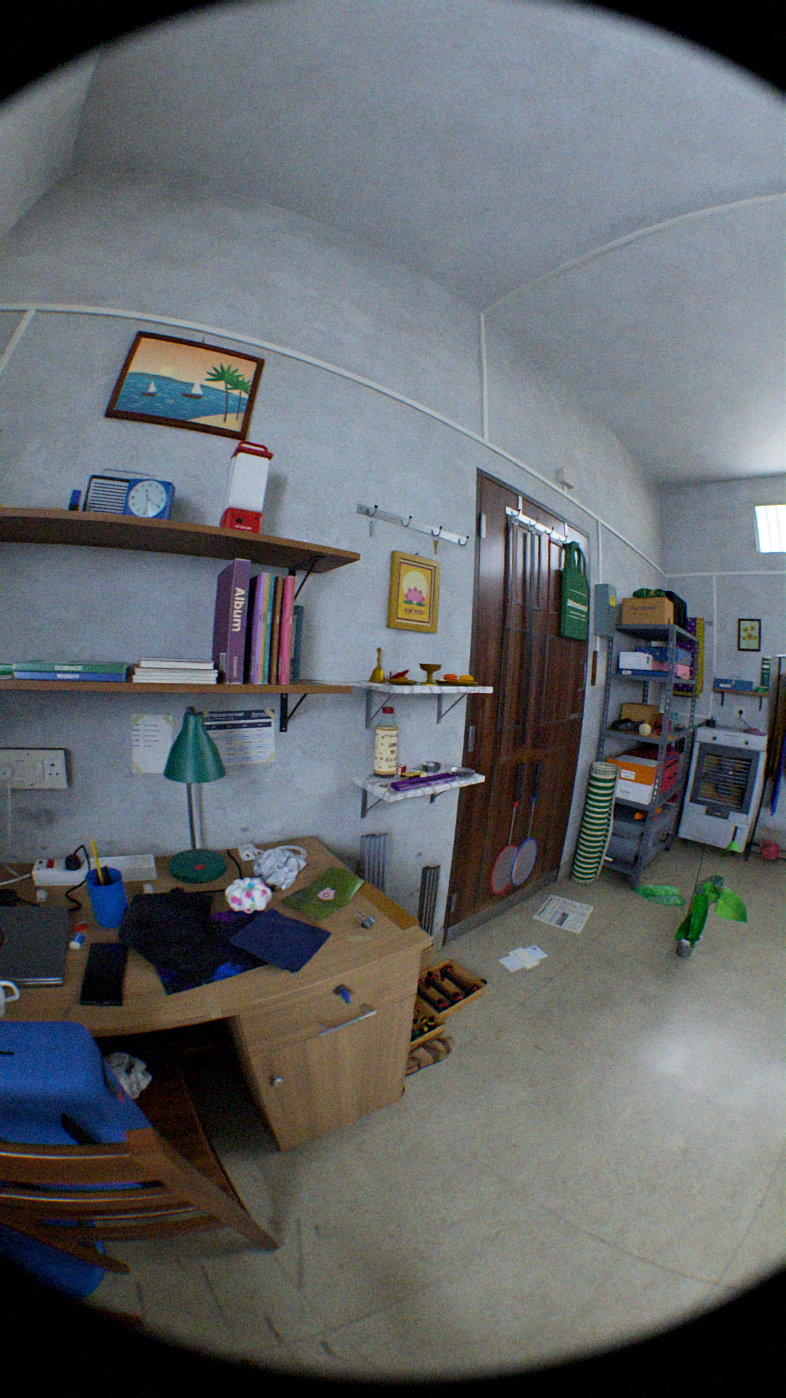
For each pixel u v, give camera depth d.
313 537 1.073
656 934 1.480
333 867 0.886
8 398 0.490
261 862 0.849
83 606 0.726
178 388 0.766
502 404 1.534
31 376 0.512
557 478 1.820
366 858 1.122
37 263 0.363
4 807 0.609
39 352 0.501
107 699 0.780
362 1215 0.336
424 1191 0.418
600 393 1.895
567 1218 0.265
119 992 0.386
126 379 0.674
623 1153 0.428
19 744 0.641
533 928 1.681
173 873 0.770
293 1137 0.514
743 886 1.710
